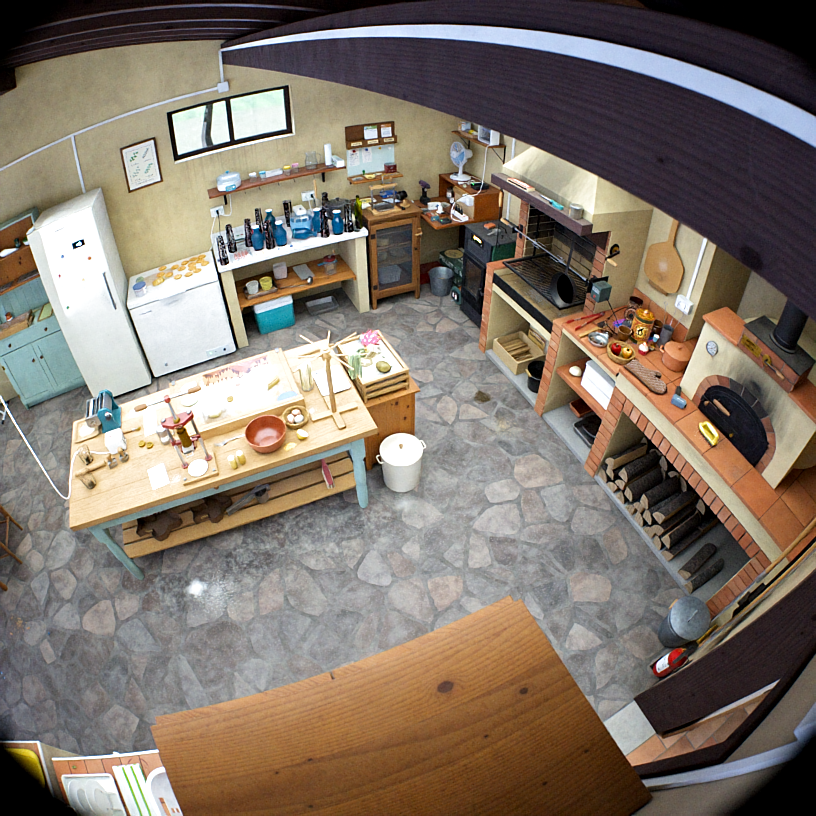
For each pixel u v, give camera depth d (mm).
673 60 269
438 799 473
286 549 2938
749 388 2066
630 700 2123
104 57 2494
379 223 4466
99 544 2854
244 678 2297
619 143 384
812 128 186
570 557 2861
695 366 2410
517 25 421
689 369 2461
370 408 2995
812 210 226
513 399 3886
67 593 2534
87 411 2496
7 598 2391
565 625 2528
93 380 3676
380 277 4562
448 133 4398
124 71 2683
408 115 4107
